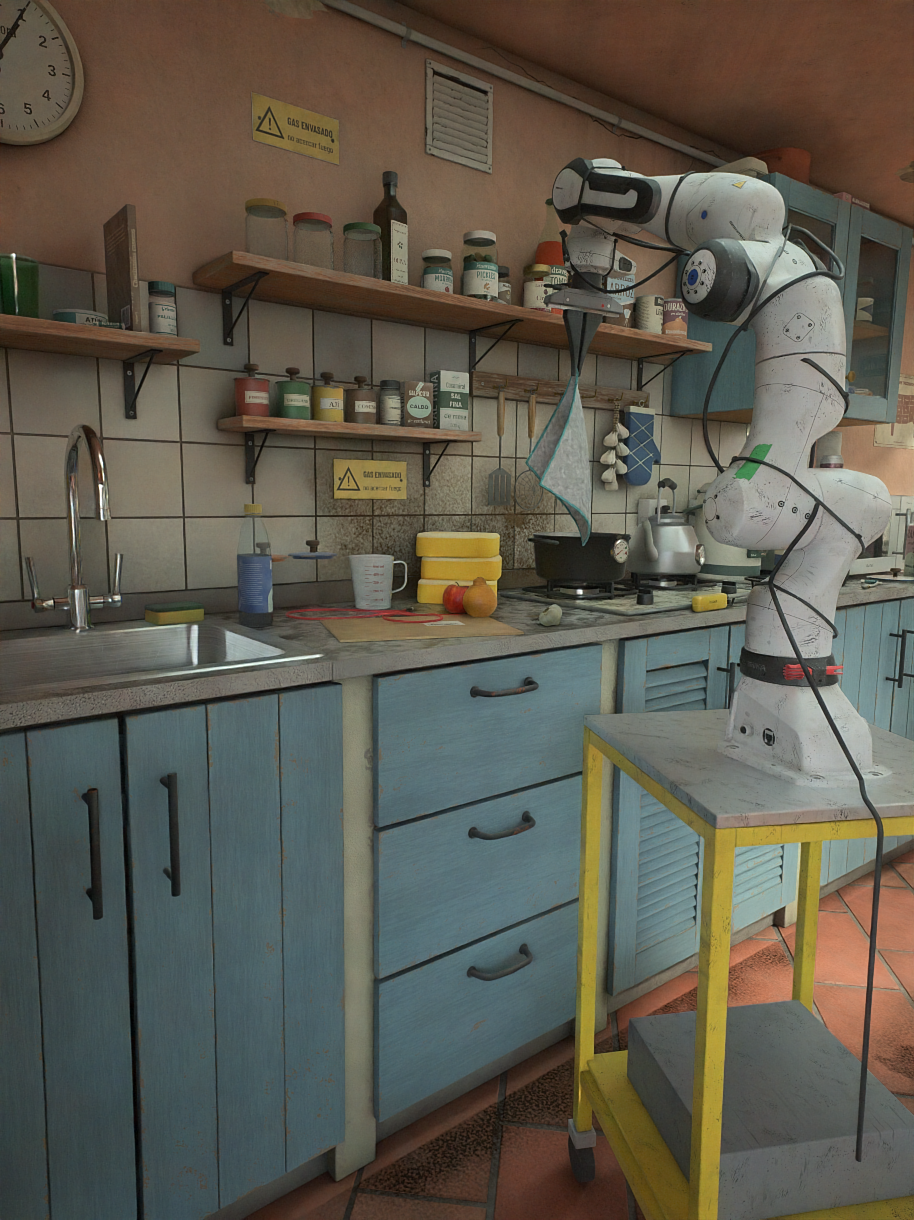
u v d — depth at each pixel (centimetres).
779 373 106.3
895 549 270.6
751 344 232.4
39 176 146.5
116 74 152.2
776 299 107.1
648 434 242.5
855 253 252.1
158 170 158.2
